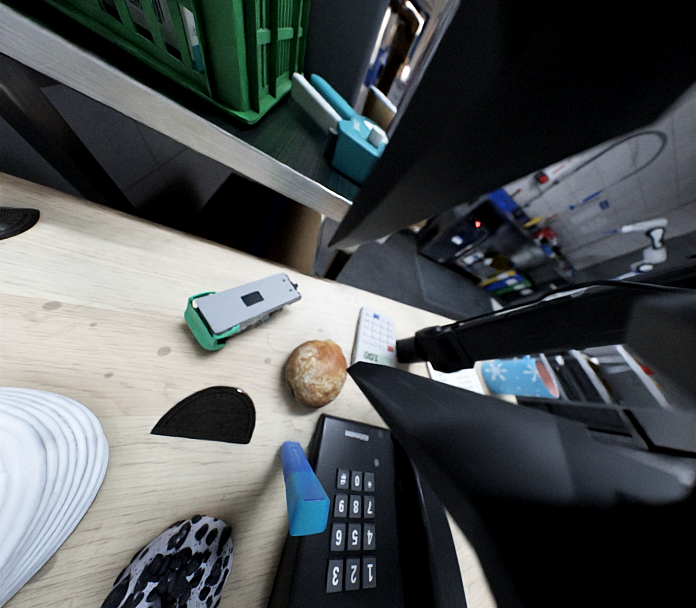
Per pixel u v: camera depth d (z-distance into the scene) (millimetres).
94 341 164
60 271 173
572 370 1679
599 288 148
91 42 142
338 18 330
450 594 144
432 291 2021
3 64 167
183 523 138
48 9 136
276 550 163
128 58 155
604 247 2468
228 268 257
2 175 182
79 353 157
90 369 156
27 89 183
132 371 167
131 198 388
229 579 144
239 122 195
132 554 128
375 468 208
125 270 198
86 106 282
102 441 134
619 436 1132
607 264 2418
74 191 294
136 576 113
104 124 309
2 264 157
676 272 115
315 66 381
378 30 346
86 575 118
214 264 250
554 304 160
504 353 190
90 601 115
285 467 148
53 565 114
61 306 163
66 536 115
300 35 297
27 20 124
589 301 142
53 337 153
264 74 209
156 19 138
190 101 170
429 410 54
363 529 166
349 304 345
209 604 120
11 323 146
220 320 177
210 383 191
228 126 182
